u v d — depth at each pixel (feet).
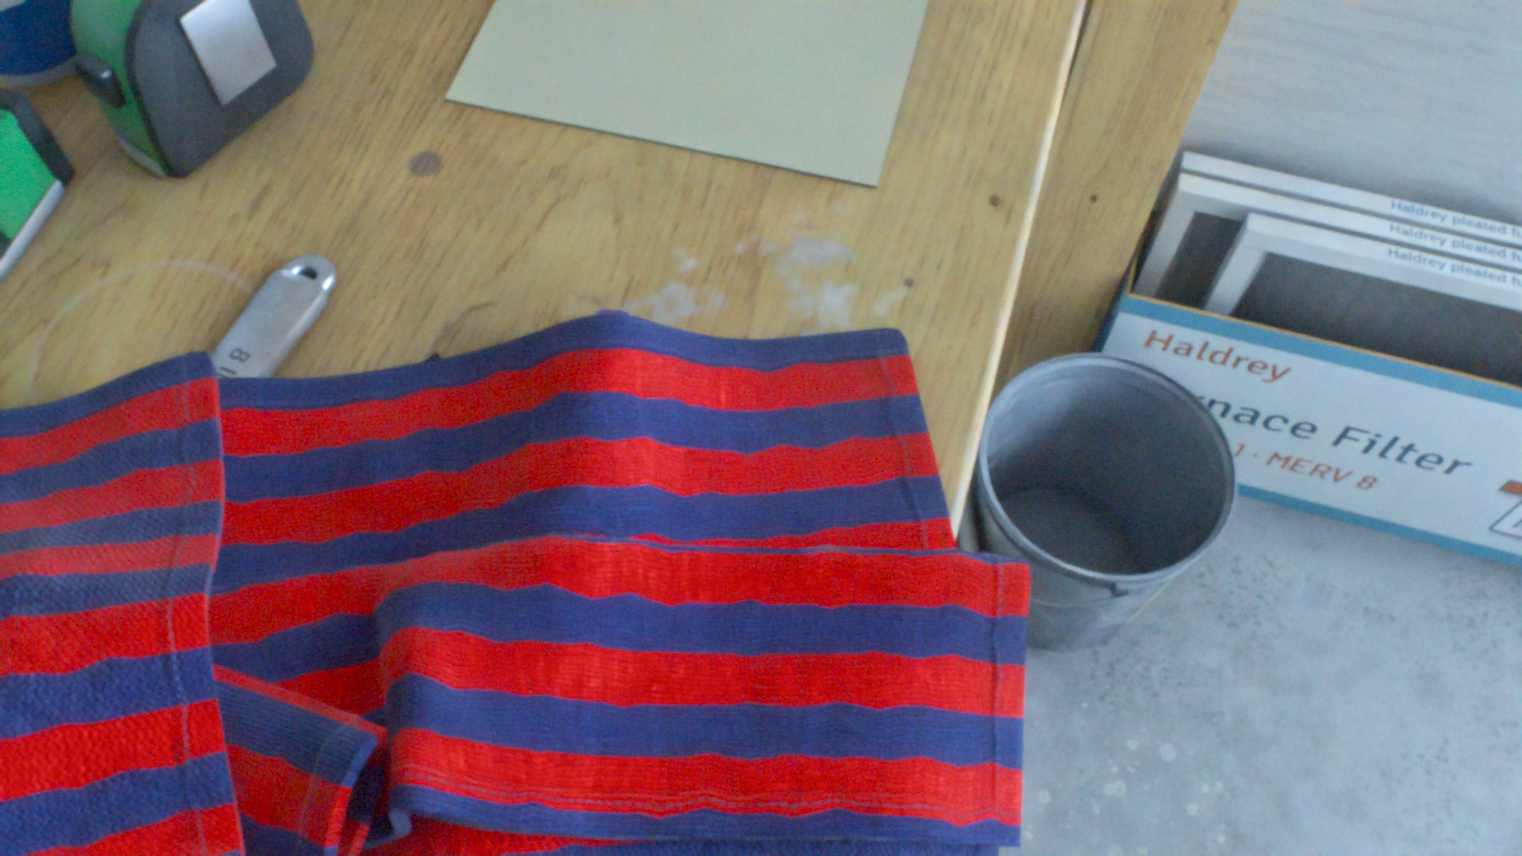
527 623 1.162
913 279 1.477
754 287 1.469
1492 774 4.147
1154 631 4.385
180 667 1.118
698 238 1.504
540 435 1.273
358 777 1.108
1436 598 4.454
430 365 1.365
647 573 1.207
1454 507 4.319
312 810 1.074
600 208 1.525
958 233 1.511
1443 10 3.217
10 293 1.456
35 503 1.259
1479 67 3.325
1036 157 1.571
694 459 1.312
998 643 1.237
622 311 1.364
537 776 1.115
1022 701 1.237
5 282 1.464
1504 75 3.323
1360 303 3.769
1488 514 4.296
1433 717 4.241
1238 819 4.070
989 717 1.215
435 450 1.310
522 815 1.092
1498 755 4.179
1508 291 3.507
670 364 1.338
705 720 1.175
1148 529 4.399
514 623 1.162
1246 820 4.068
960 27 1.683
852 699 1.181
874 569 1.227
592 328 1.314
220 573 1.264
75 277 1.468
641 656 1.192
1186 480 4.086
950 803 1.162
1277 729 4.217
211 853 1.055
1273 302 3.889
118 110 1.478
